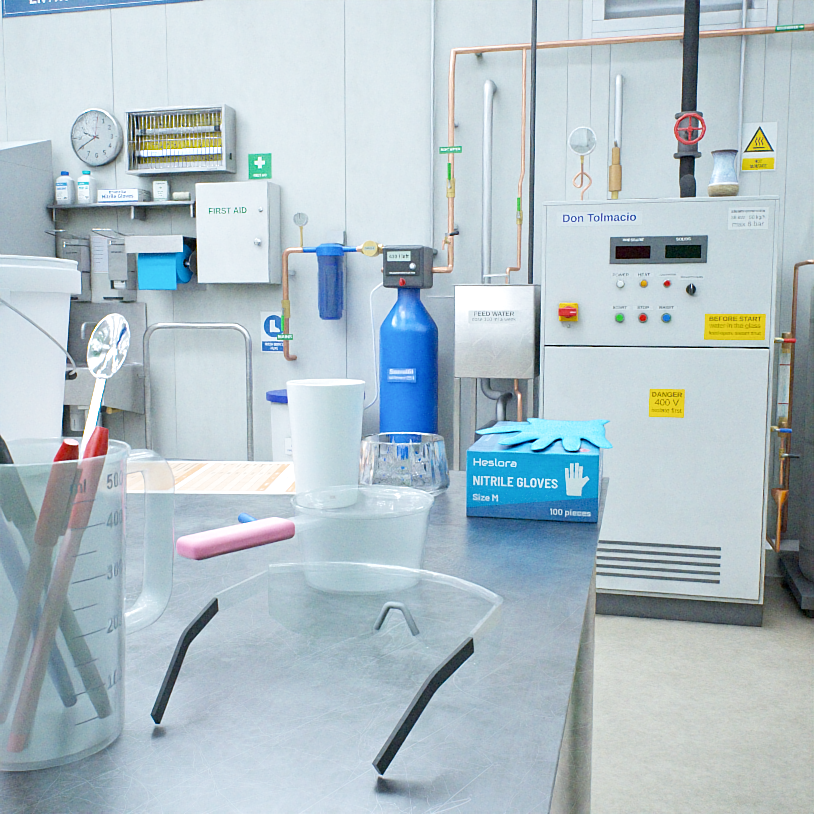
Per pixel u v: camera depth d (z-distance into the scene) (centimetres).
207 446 456.1
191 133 440.1
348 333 432.6
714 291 319.5
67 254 455.1
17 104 462.6
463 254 415.7
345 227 427.9
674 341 324.4
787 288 384.3
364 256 427.0
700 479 325.5
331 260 431.0
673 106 388.0
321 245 416.0
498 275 359.5
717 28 379.7
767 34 376.5
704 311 321.0
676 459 326.8
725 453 322.5
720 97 383.2
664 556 331.2
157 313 455.5
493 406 419.4
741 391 319.2
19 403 106.6
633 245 324.1
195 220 445.6
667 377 324.7
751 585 324.9
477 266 414.7
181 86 440.4
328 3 419.2
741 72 376.8
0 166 417.9
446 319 420.6
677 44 385.1
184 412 457.3
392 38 413.7
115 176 453.6
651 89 389.4
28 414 108.0
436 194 416.0
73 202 453.0
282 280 426.6
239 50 431.6
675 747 238.6
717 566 326.8
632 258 324.6
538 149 403.1
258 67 430.2
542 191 404.5
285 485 104.2
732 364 319.0
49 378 110.9
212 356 450.6
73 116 455.8
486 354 359.2
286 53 426.3
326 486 91.9
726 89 382.3
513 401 416.9
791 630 325.7
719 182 327.8
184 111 433.5
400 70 414.3
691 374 322.6
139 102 446.5
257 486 103.6
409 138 416.4
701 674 286.4
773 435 391.5
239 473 111.8
